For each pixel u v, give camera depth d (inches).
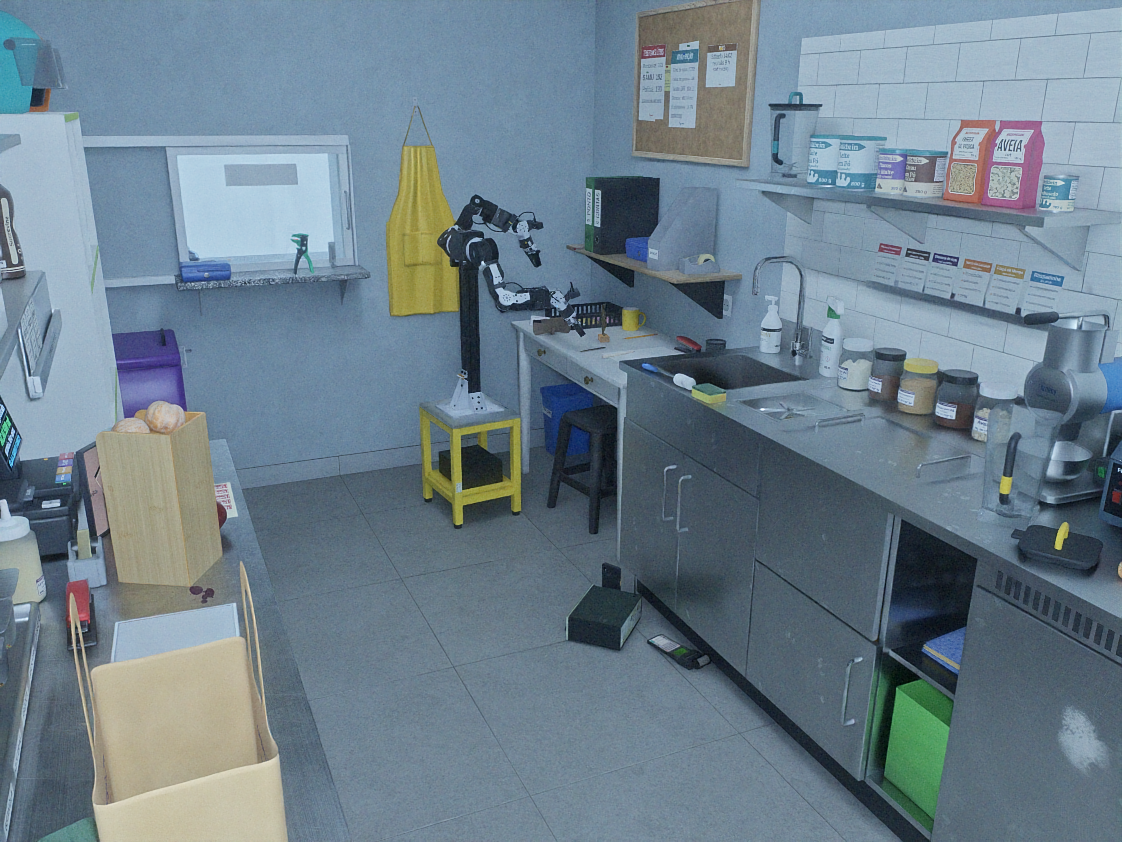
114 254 155.26
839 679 93.76
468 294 155.09
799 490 95.88
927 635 90.41
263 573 68.75
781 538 99.79
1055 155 92.47
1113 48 85.76
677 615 123.27
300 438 177.40
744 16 134.06
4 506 62.47
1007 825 76.17
